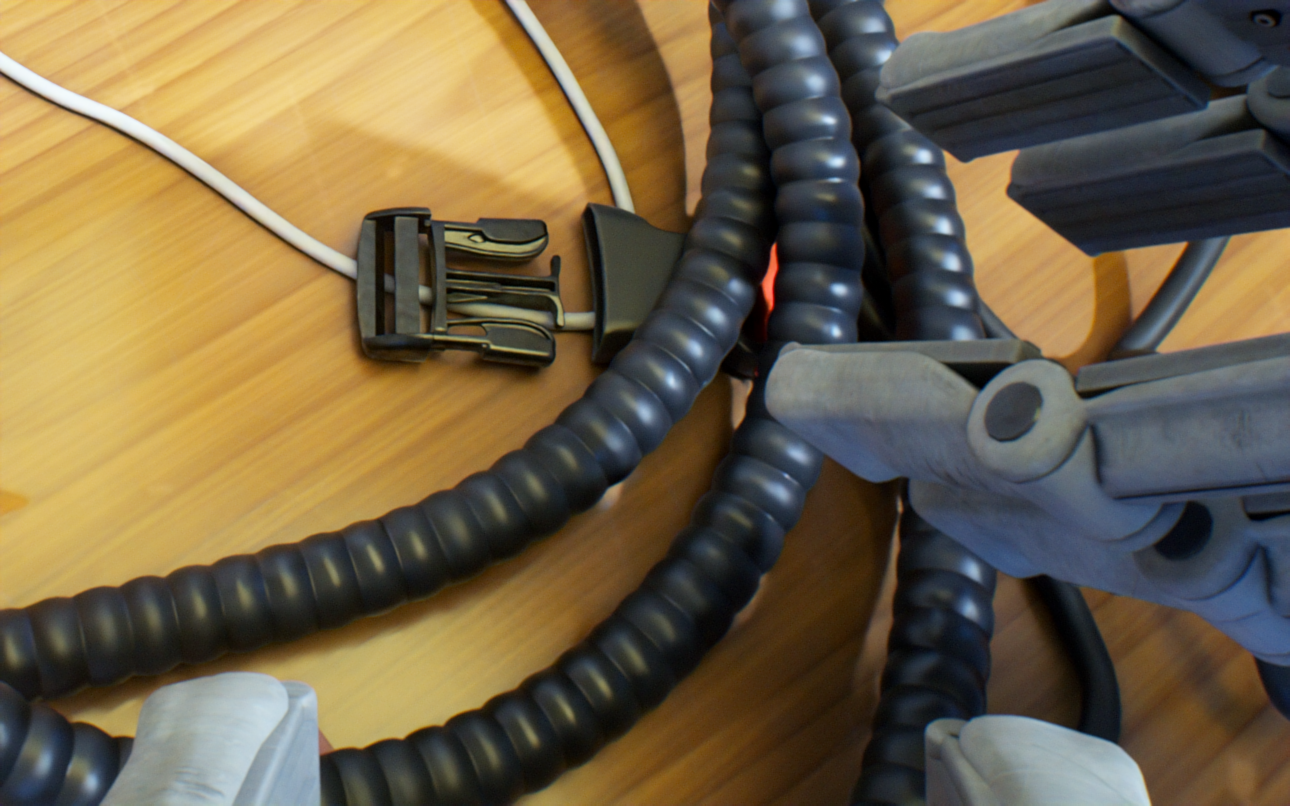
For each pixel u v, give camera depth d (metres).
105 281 0.333
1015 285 0.348
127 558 0.302
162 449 0.314
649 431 0.300
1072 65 0.239
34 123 0.352
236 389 0.322
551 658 0.298
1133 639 0.308
